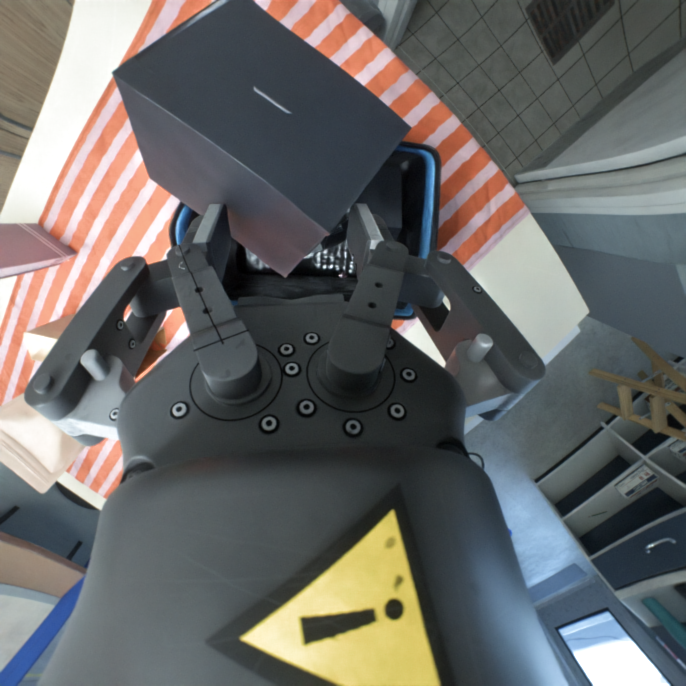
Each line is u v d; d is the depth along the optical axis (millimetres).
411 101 498
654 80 852
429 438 59
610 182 694
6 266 400
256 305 81
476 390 76
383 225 128
